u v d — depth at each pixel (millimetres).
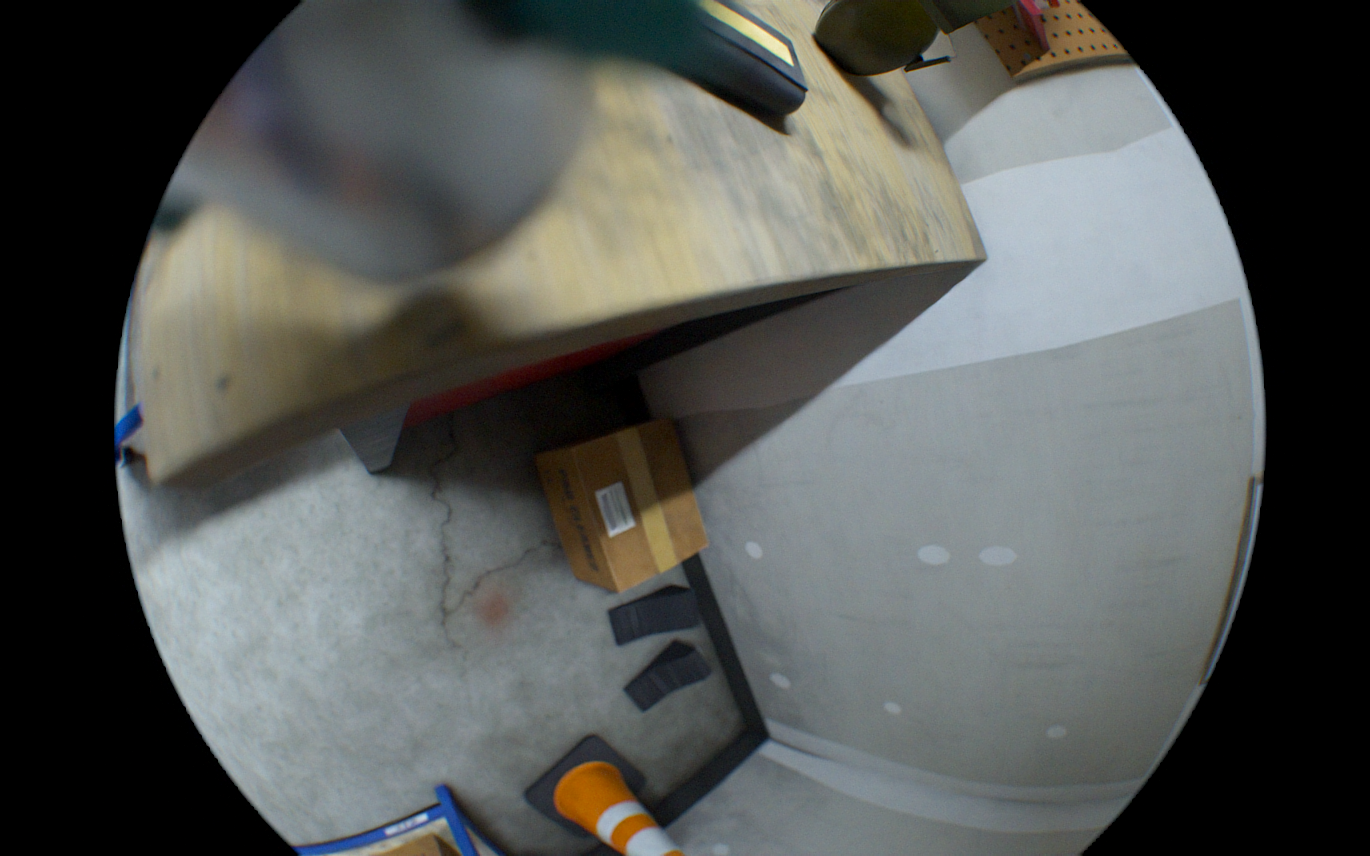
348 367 80
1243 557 189
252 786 346
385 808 602
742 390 851
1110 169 288
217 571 503
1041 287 422
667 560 930
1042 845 390
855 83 288
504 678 876
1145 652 365
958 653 657
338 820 499
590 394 1113
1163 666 328
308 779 498
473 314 100
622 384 1131
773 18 227
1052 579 501
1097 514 432
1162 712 303
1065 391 437
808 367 727
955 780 712
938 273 520
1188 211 211
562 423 1058
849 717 919
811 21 272
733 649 1174
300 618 620
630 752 1028
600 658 1029
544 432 1027
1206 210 178
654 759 1067
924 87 422
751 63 151
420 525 825
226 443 60
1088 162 309
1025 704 560
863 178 246
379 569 754
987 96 368
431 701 761
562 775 882
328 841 437
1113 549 417
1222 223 154
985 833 545
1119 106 228
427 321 92
